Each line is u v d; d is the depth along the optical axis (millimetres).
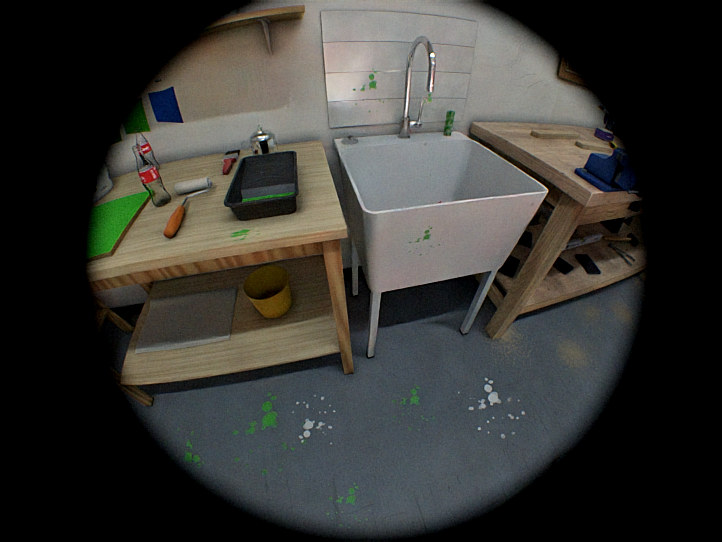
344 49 791
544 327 1309
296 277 1248
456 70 913
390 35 788
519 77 979
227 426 965
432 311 1404
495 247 811
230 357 936
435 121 1044
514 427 956
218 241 517
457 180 1118
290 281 1228
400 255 724
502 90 1009
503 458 872
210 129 863
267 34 666
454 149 1019
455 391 1084
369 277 795
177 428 933
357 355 1218
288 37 732
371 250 690
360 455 907
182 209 580
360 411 1030
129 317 1344
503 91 1013
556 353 1192
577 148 887
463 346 1246
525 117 1121
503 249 832
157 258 481
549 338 1258
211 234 535
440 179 1097
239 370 905
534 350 1212
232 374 1135
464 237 734
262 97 840
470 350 1229
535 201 693
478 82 968
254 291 1085
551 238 817
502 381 1107
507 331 1301
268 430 965
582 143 881
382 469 870
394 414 1020
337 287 706
